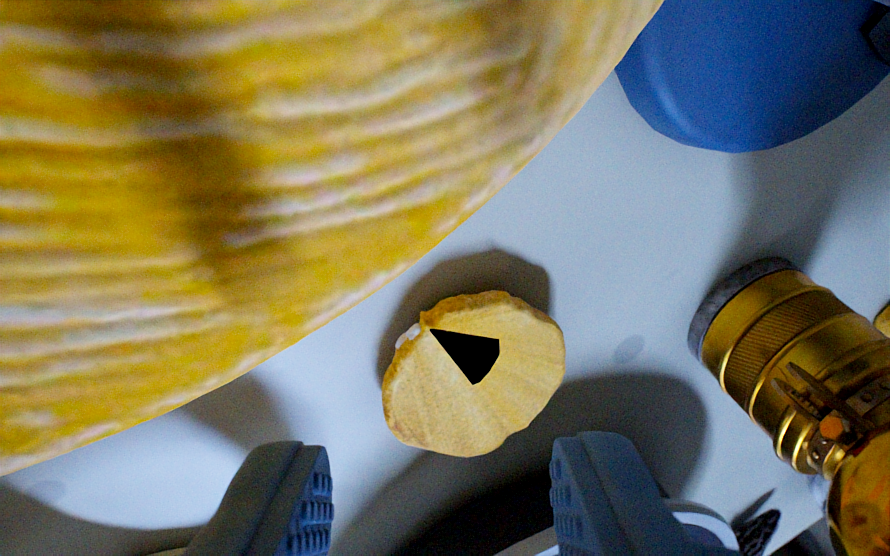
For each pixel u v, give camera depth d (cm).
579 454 10.1
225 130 10.0
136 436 21.2
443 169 11.9
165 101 9.5
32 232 9.7
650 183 23.5
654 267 26.0
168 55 9.1
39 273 10.1
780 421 25.1
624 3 11.5
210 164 10.2
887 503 19.5
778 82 20.5
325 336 21.8
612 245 24.5
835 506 20.7
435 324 21.7
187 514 23.9
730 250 27.2
